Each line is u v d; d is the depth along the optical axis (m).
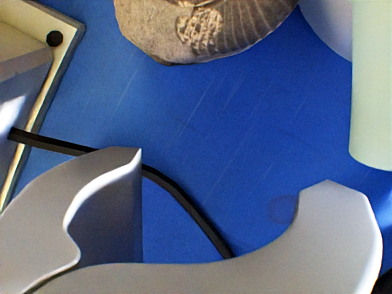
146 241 0.246
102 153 0.142
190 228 0.243
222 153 0.228
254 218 0.241
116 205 0.127
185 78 0.214
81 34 0.201
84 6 0.202
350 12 0.124
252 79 0.214
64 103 0.219
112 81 0.215
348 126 0.222
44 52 0.184
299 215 0.103
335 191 0.127
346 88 0.215
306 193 0.120
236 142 0.226
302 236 0.093
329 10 0.146
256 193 0.235
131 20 0.172
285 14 0.142
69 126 0.223
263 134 0.224
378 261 0.087
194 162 0.229
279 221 0.241
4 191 0.223
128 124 0.222
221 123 0.222
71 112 0.220
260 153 0.227
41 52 0.181
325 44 0.208
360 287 0.076
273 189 0.235
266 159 0.229
